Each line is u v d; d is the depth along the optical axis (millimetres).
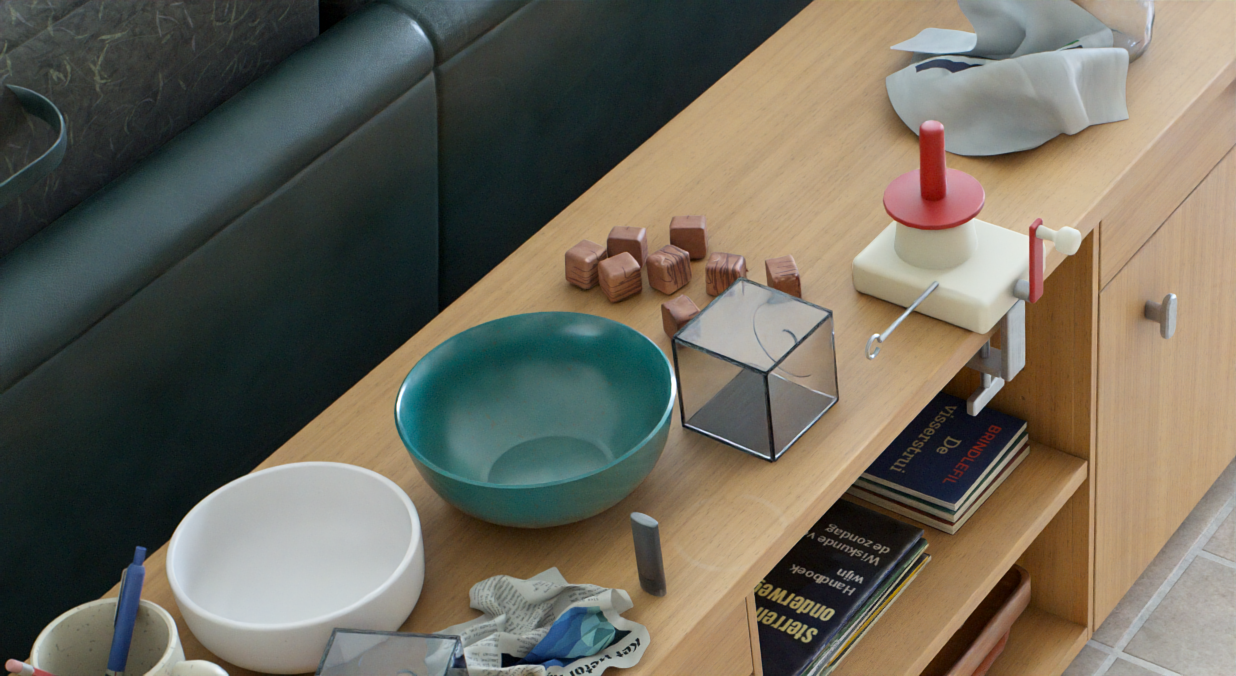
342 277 1872
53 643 1512
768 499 1720
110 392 1691
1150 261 2212
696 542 1691
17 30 1635
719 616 1661
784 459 1749
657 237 1935
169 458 1792
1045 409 2243
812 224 1942
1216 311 2395
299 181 1767
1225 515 2632
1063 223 1936
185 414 1782
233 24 1751
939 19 2147
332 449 1767
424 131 1874
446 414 1733
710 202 1966
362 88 1788
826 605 2079
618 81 2096
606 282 1866
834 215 1950
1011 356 1887
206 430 1815
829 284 1888
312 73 1772
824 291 1882
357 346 1939
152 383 1728
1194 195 2247
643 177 1992
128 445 1740
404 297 1964
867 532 2140
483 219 2011
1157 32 2125
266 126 1734
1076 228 1939
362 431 1780
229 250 1731
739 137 2028
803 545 2131
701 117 2049
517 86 1955
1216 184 2284
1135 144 2009
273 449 1909
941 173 1820
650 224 1947
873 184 1978
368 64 1794
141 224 1660
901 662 2080
